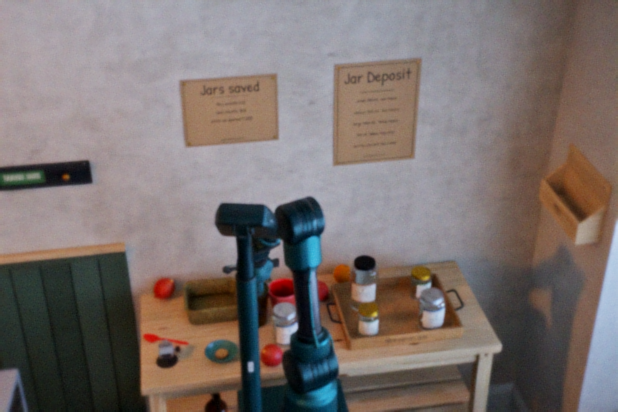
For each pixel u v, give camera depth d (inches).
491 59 109.83
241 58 104.10
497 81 111.61
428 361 111.32
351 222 119.27
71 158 107.27
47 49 99.79
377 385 123.84
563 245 117.58
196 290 117.73
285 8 101.82
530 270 129.09
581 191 110.23
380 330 112.18
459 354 109.92
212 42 102.48
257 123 108.83
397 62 107.71
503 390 140.51
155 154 108.85
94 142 106.65
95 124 105.45
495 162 118.05
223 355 107.89
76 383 125.30
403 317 114.37
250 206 80.87
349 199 117.23
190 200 113.16
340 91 108.45
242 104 107.13
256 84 106.05
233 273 120.42
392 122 112.01
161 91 104.61
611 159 102.81
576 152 110.59
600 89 103.92
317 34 104.14
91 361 123.69
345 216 118.58
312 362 94.13
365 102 109.84
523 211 123.18
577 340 116.47
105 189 110.26
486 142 116.14
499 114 114.22
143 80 103.52
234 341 111.05
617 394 118.23
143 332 112.75
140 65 102.50
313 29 103.73
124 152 108.01
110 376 125.69
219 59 103.71
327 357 94.89
